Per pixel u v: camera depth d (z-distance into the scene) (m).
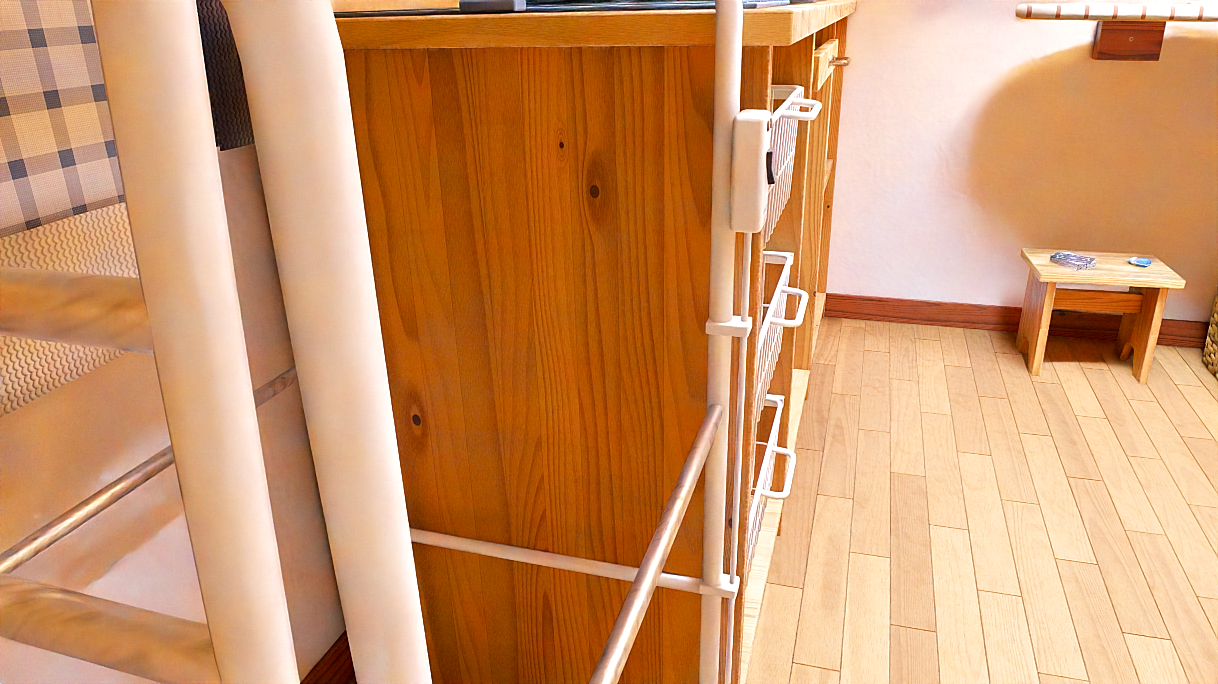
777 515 1.396
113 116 0.150
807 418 1.883
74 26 0.480
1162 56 1.978
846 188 2.322
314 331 0.190
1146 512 1.509
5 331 0.180
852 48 2.180
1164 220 2.113
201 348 0.164
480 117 0.804
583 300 0.847
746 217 0.707
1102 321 2.241
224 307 0.166
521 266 0.853
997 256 2.271
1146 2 1.946
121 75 0.146
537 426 0.924
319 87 0.172
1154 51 1.935
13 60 0.446
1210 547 1.406
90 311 0.169
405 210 0.868
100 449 0.751
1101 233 2.170
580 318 0.856
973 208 2.242
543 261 0.844
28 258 0.545
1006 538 1.450
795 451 1.748
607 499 0.934
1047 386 2.005
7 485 0.666
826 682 1.156
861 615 1.280
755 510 1.061
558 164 0.799
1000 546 1.430
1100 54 1.971
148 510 0.811
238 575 0.182
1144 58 1.946
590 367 0.875
